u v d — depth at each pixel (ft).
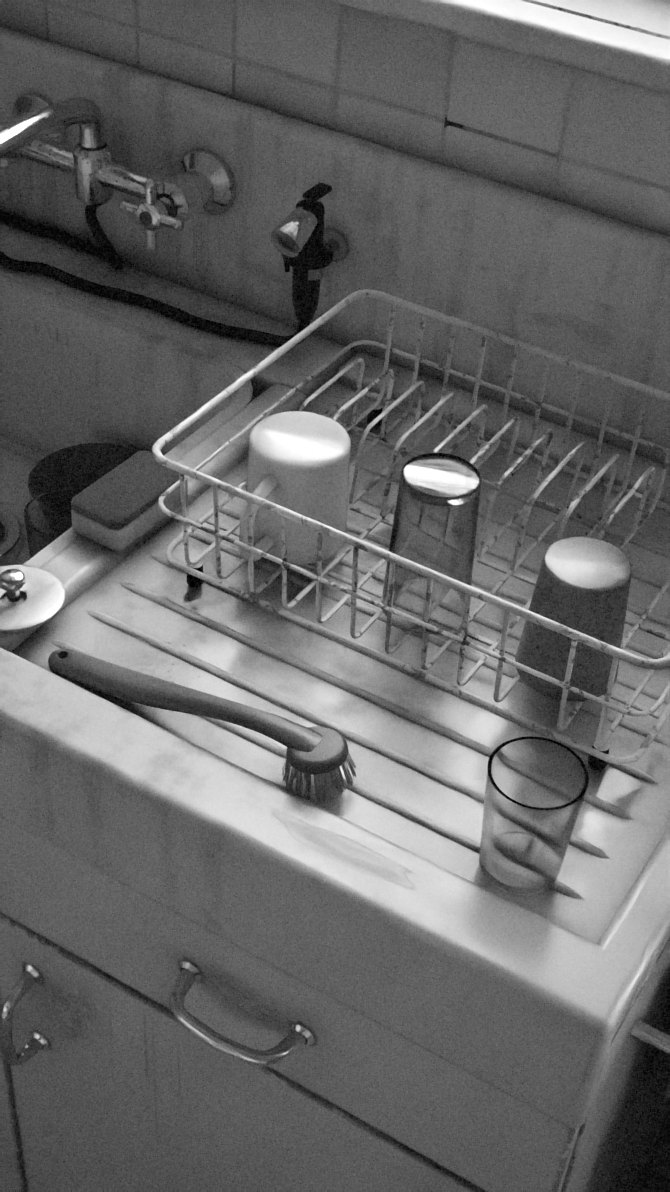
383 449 4.590
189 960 3.816
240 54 4.688
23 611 3.834
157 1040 4.133
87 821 3.633
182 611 3.966
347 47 4.483
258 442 3.880
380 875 3.295
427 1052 3.485
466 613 3.519
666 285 4.243
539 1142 3.447
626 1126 4.435
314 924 3.371
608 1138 4.075
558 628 3.386
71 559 4.029
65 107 4.635
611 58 3.940
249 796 3.442
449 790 3.562
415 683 3.828
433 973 3.239
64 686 3.669
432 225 4.534
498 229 4.424
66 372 5.151
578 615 3.537
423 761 3.627
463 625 3.549
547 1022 3.125
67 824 3.688
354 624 3.760
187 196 4.712
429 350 4.788
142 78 4.826
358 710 3.743
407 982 3.307
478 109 4.372
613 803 3.565
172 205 4.706
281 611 3.867
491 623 4.007
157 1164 4.558
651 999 3.633
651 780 3.626
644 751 3.579
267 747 3.621
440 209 4.489
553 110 4.253
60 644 3.843
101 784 3.513
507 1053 3.257
